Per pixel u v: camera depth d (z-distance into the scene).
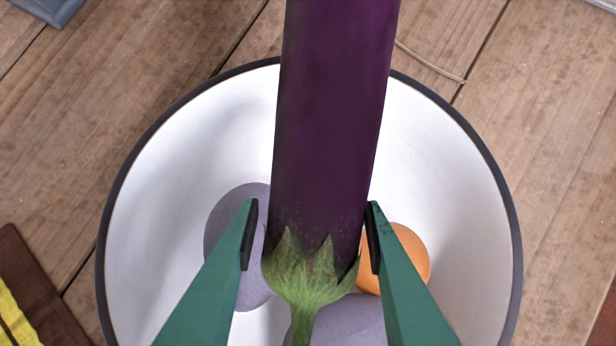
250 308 0.289
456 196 0.313
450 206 0.317
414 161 0.329
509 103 0.362
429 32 0.381
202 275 0.129
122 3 0.399
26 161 0.364
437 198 0.323
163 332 0.109
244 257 0.145
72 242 0.345
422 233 0.327
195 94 0.290
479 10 0.385
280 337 0.315
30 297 0.335
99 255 0.264
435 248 0.321
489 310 0.275
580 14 0.381
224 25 0.390
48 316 0.331
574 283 0.325
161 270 0.314
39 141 0.368
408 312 0.117
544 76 0.367
